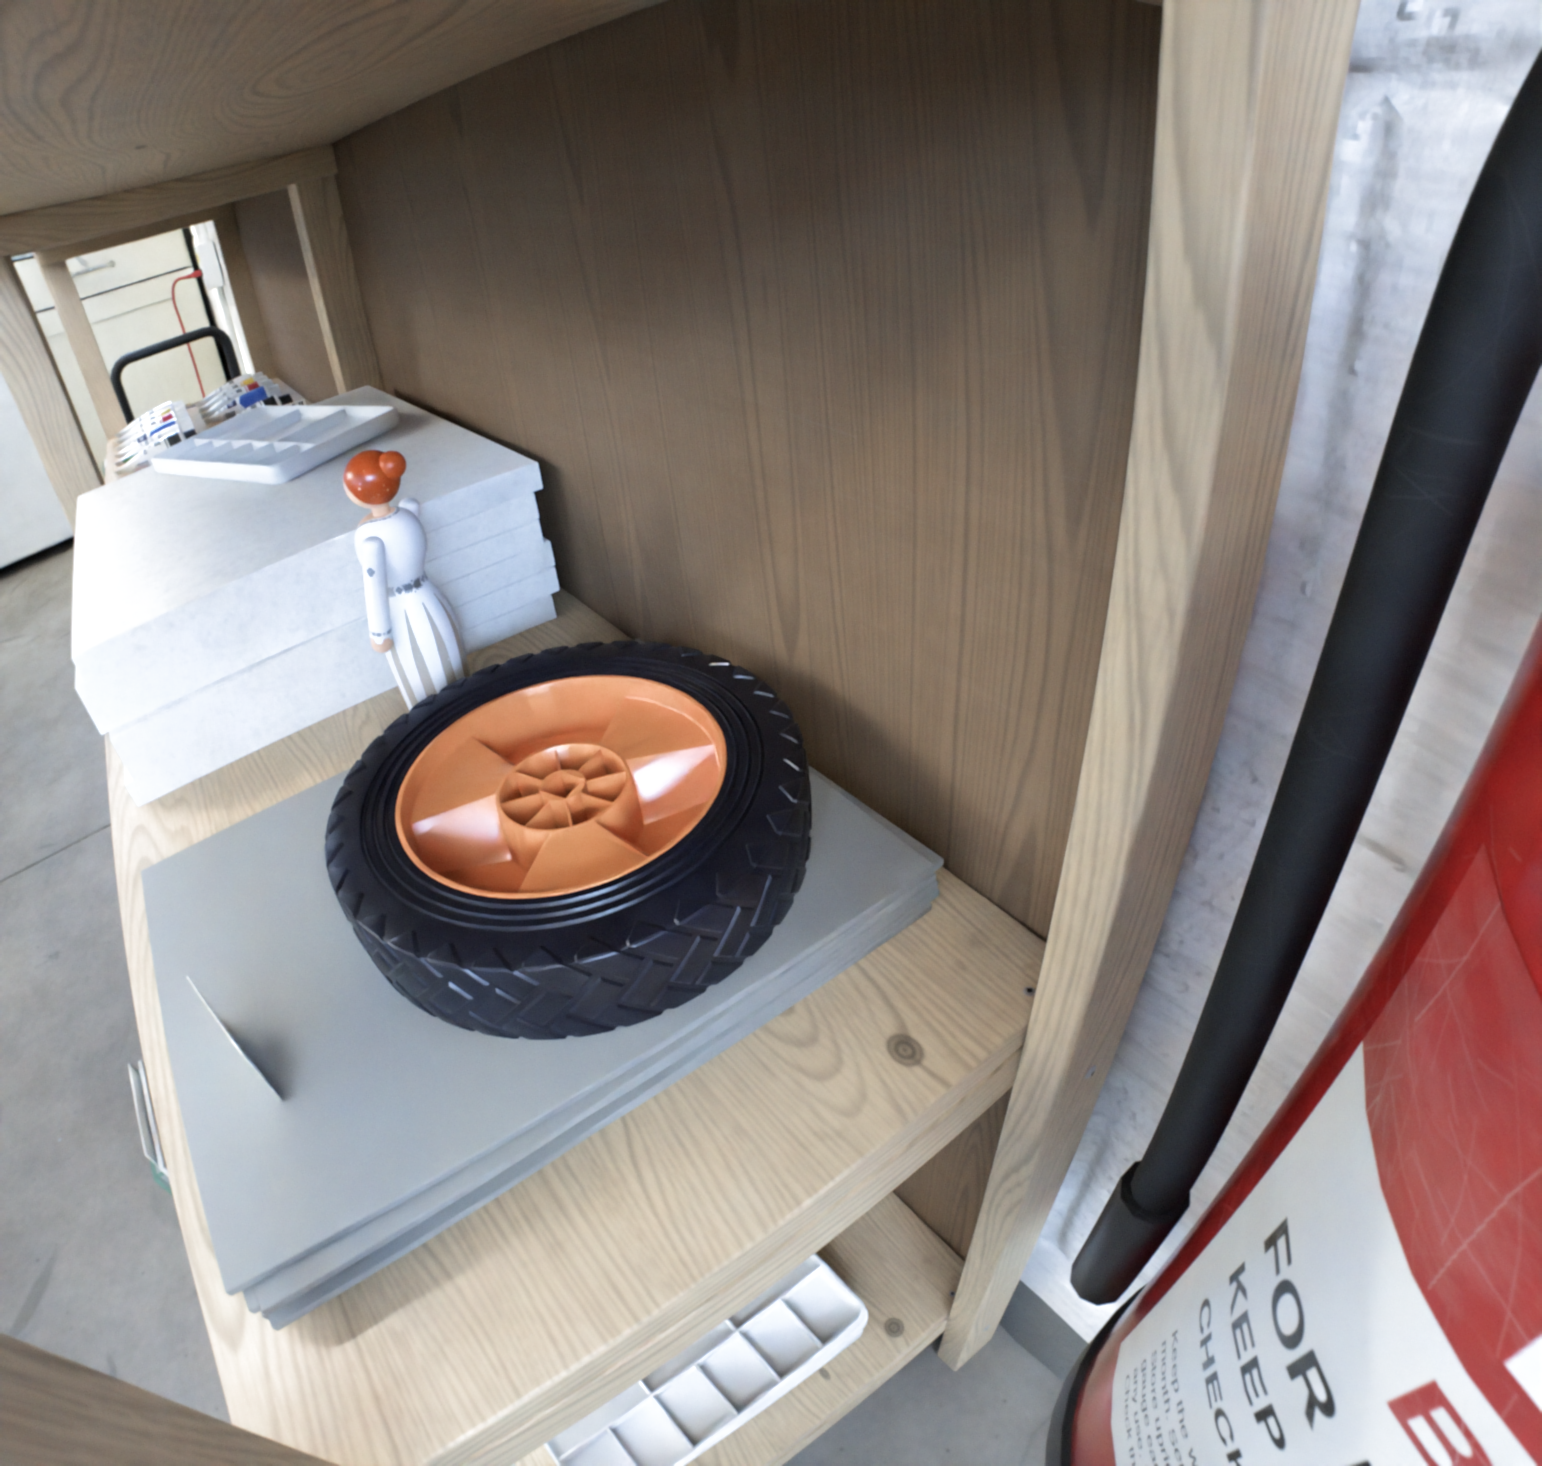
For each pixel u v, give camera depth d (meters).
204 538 0.501
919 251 0.250
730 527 0.411
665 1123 0.298
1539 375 0.149
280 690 0.487
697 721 0.381
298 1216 0.240
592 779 0.355
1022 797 0.327
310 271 0.744
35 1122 0.799
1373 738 0.111
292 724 0.504
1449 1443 0.077
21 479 2.142
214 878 0.368
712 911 0.288
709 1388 0.492
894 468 0.305
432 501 0.499
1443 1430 0.077
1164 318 0.162
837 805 0.383
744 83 0.269
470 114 0.435
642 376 0.414
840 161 0.256
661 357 0.393
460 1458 0.214
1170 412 0.171
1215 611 0.202
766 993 0.316
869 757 0.401
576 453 0.513
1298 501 0.213
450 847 0.347
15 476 2.127
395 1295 0.245
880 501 0.319
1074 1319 0.528
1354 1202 0.098
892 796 0.400
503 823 0.342
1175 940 0.317
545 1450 0.484
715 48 0.270
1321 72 0.133
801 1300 0.539
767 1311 0.529
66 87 0.217
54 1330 0.624
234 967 0.325
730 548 0.419
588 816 0.355
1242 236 0.141
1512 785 0.082
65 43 0.176
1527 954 0.072
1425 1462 0.081
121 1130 0.798
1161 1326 0.172
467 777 0.362
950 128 0.219
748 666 0.456
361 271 0.736
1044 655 0.287
